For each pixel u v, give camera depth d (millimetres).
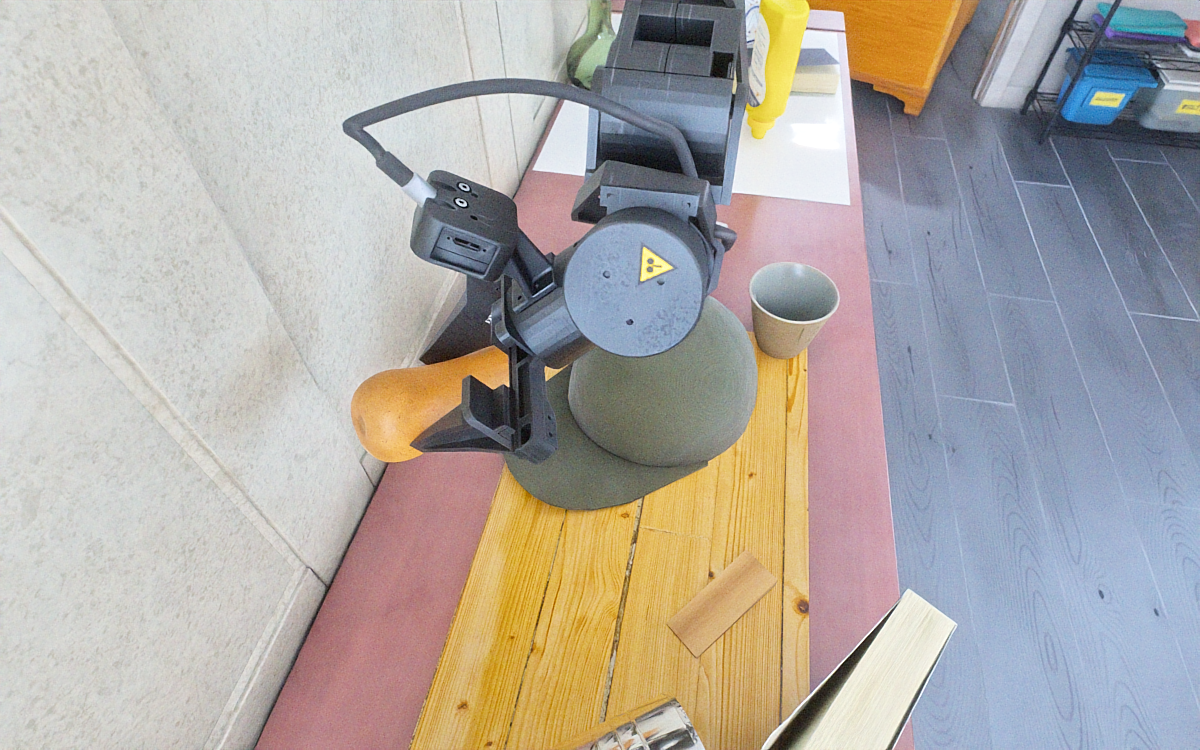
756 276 676
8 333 270
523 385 370
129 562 347
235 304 389
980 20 3097
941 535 1405
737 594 531
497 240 319
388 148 555
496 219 330
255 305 407
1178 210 2165
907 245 2025
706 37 326
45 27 261
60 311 290
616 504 582
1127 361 1734
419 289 654
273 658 479
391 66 542
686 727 387
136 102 306
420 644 511
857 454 630
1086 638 1272
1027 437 1572
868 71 2513
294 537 484
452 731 472
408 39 563
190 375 362
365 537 566
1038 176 2277
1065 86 2355
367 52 504
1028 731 1166
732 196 892
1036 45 2400
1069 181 2261
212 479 400
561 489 584
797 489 603
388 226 574
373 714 479
